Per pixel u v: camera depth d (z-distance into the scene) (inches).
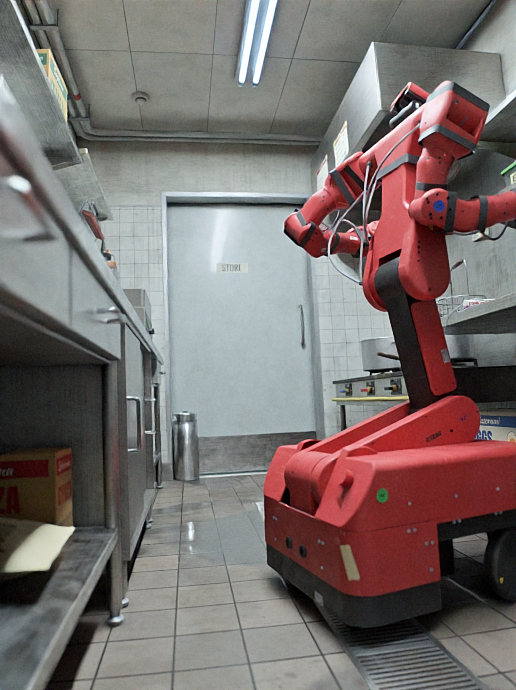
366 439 48.29
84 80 111.32
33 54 57.28
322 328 138.76
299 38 101.18
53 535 34.30
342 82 116.67
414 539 40.55
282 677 34.96
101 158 135.78
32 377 48.45
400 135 56.27
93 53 102.55
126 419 49.24
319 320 138.90
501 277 93.17
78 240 27.10
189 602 49.31
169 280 139.71
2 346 30.04
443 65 88.08
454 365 88.68
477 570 53.95
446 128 47.70
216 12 93.14
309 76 113.99
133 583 55.15
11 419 47.75
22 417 47.91
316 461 47.22
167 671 36.35
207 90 117.76
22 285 18.73
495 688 31.87
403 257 51.81
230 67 109.64
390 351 112.58
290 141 137.06
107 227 133.79
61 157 82.29
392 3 92.13
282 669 36.04
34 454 39.72
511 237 89.73
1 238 16.61
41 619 25.93
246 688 33.75
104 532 43.94
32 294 19.97
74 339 33.23
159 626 44.06
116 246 133.56
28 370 48.47
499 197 49.99
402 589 39.69
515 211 49.94
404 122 56.02
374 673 34.79
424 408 51.96
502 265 92.72
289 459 52.25
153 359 103.71
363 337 140.09
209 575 56.95
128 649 39.91
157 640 41.38
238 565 60.07
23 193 14.66
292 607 47.10
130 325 55.59
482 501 43.69
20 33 53.70
